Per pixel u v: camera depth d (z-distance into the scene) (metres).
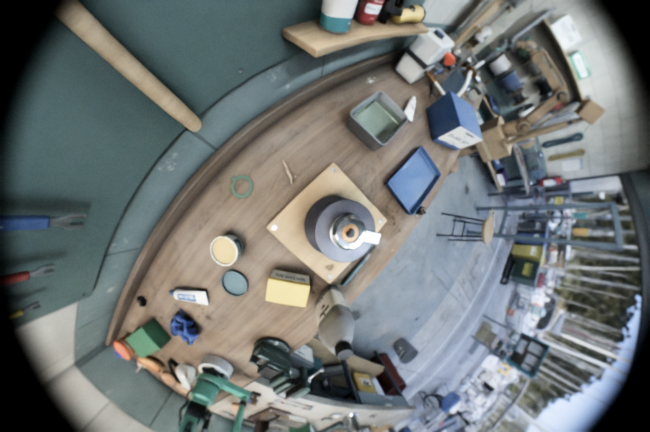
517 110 0.966
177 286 0.320
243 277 0.371
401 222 0.501
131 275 0.227
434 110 0.512
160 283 0.301
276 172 0.414
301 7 0.130
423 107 0.562
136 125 0.099
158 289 0.296
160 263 0.308
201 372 0.264
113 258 0.156
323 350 1.002
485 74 1.058
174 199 0.288
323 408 0.405
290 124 0.425
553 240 0.621
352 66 0.419
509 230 2.406
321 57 0.308
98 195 0.083
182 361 0.281
